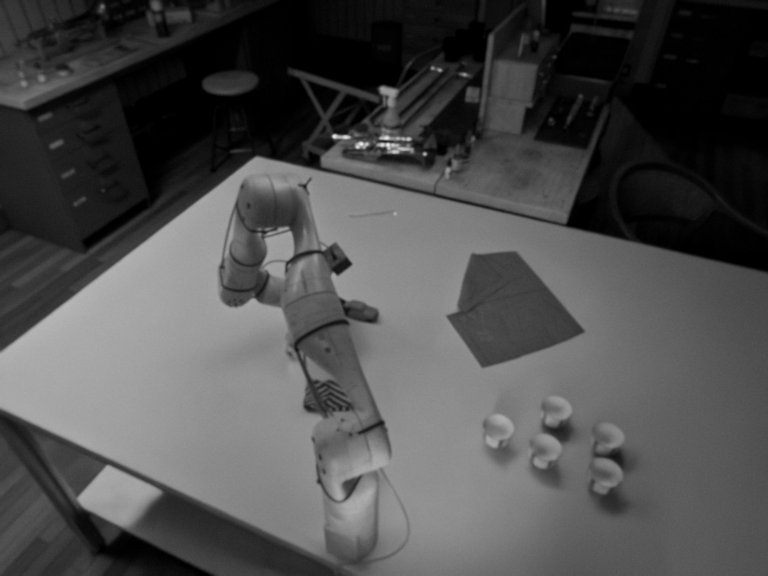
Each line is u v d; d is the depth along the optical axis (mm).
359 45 5397
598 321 1432
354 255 1640
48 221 2972
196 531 1625
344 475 782
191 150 3938
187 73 4074
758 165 3805
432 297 1500
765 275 1577
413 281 1551
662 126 4268
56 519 1895
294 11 5855
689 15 3803
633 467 1114
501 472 1105
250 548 1589
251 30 3720
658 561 975
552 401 1192
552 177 1942
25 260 2975
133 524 1641
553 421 1147
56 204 2838
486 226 1757
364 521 893
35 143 2598
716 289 1530
